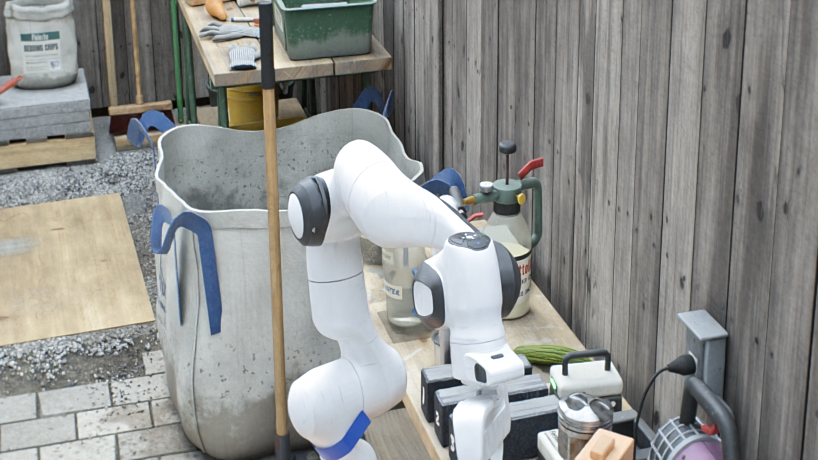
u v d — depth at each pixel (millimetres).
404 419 3706
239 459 4078
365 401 2600
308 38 4545
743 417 2508
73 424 4294
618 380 2852
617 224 3002
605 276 3093
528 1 3431
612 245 3039
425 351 3162
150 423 4295
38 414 4358
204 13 5111
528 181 3284
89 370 4606
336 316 2559
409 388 3013
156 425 4283
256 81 4495
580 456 2166
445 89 4228
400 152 4417
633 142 2882
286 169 4675
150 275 5237
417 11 4468
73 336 4807
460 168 4138
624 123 2919
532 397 2826
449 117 4212
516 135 3607
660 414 2865
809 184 2216
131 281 5182
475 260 2057
